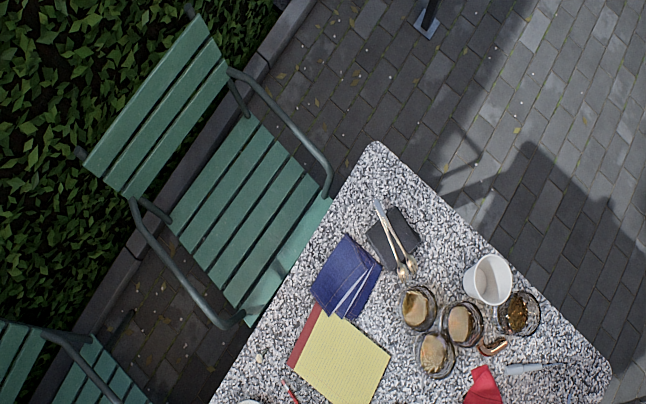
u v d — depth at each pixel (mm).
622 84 1834
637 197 1737
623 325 1646
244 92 1794
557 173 1765
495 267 899
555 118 1809
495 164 1777
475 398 912
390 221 969
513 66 1856
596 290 1673
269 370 937
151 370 1657
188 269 1726
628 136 1788
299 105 1843
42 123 1018
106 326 1694
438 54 1872
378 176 1011
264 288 1258
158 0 1186
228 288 1264
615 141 1785
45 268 1324
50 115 1031
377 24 1904
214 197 1323
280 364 939
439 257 973
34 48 898
